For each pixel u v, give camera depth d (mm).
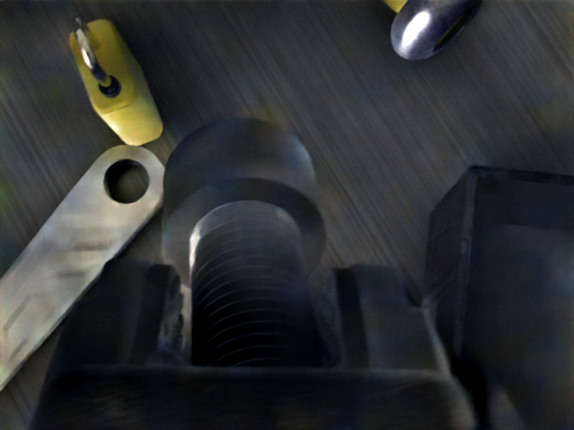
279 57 307
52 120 307
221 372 62
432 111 302
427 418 58
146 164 294
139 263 127
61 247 293
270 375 62
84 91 308
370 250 296
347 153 301
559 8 305
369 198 298
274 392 60
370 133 302
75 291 290
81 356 106
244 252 139
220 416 58
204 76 307
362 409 59
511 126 300
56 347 109
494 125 300
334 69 305
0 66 311
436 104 302
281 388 60
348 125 302
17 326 290
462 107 302
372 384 61
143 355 108
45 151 306
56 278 291
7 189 304
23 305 291
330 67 306
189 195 148
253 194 149
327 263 296
